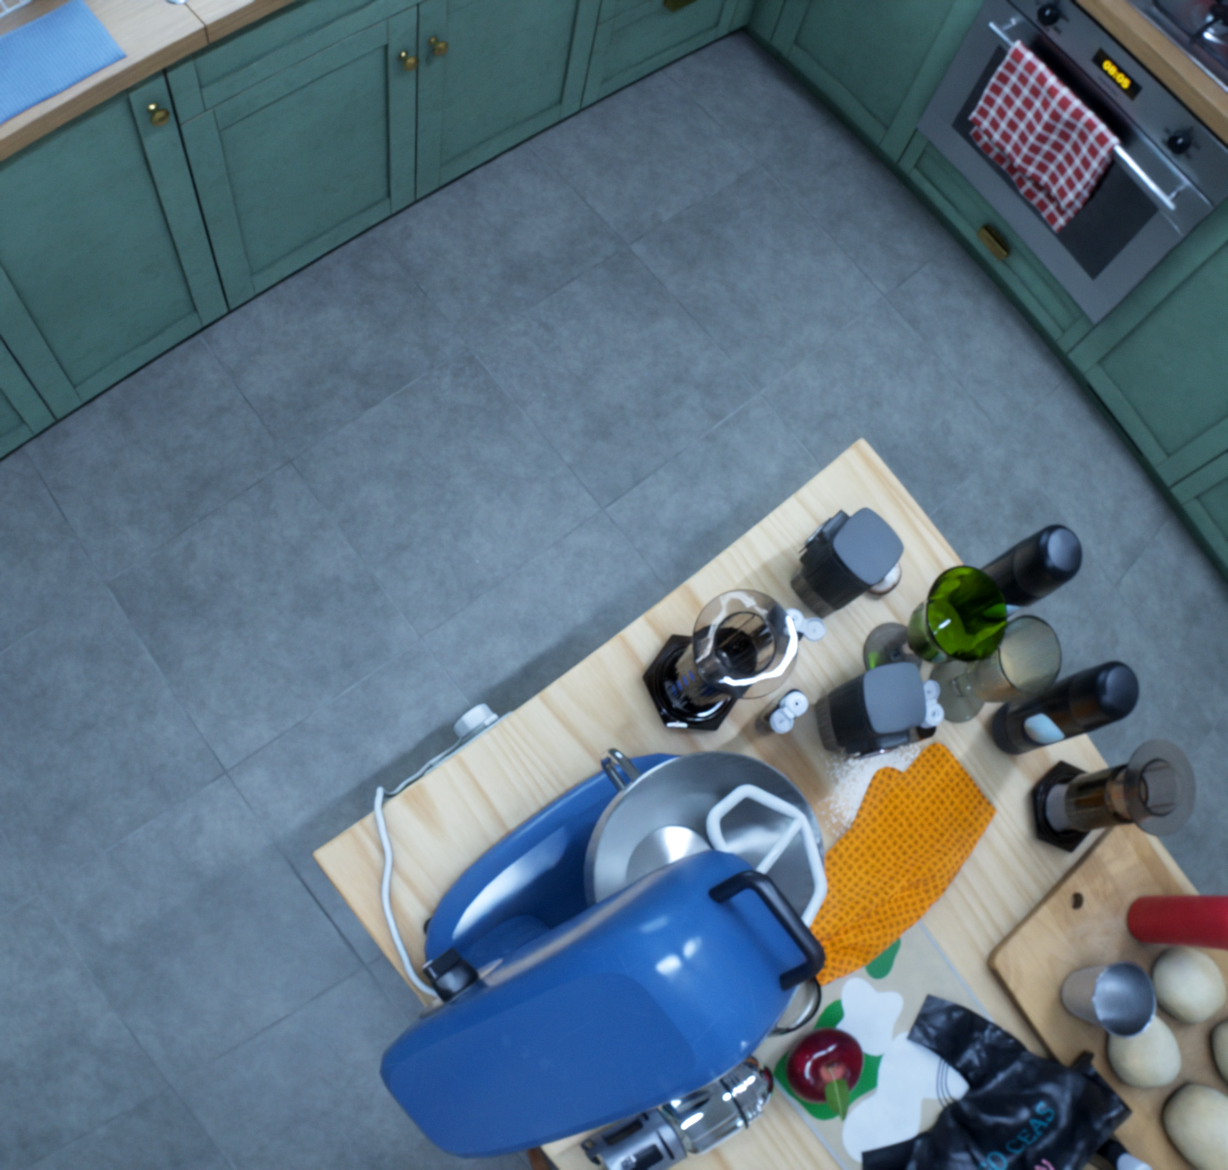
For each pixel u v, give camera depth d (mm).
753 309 2261
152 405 2163
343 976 1764
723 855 585
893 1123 885
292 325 2232
